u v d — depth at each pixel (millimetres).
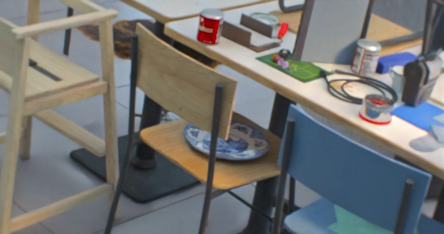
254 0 3231
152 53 2695
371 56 2766
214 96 2534
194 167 2768
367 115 2518
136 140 2899
